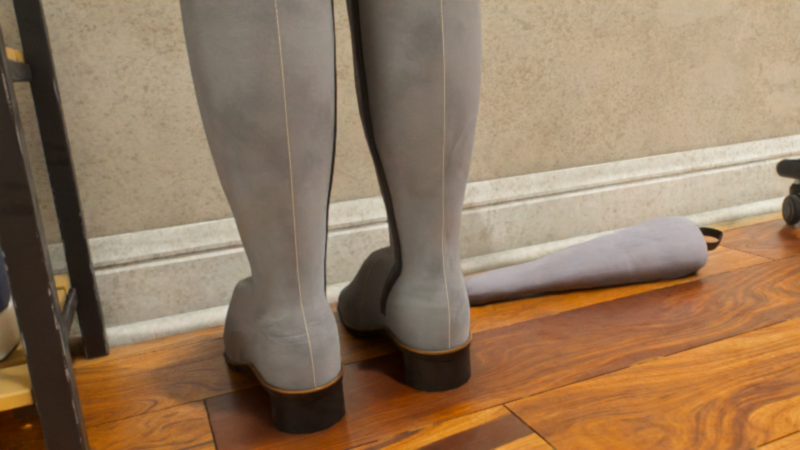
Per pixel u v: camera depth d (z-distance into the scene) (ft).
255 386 2.102
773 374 1.940
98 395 2.115
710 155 3.619
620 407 1.819
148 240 2.547
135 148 2.483
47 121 2.197
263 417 1.903
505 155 3.128
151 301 2.574
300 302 1.727
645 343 2.207
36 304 1.412
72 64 2.346
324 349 1.757
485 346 2.274
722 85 3.580
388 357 2.242
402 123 1.744
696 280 2.771
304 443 1.753
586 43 3.182
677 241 2.754
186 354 2.387
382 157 1.838
